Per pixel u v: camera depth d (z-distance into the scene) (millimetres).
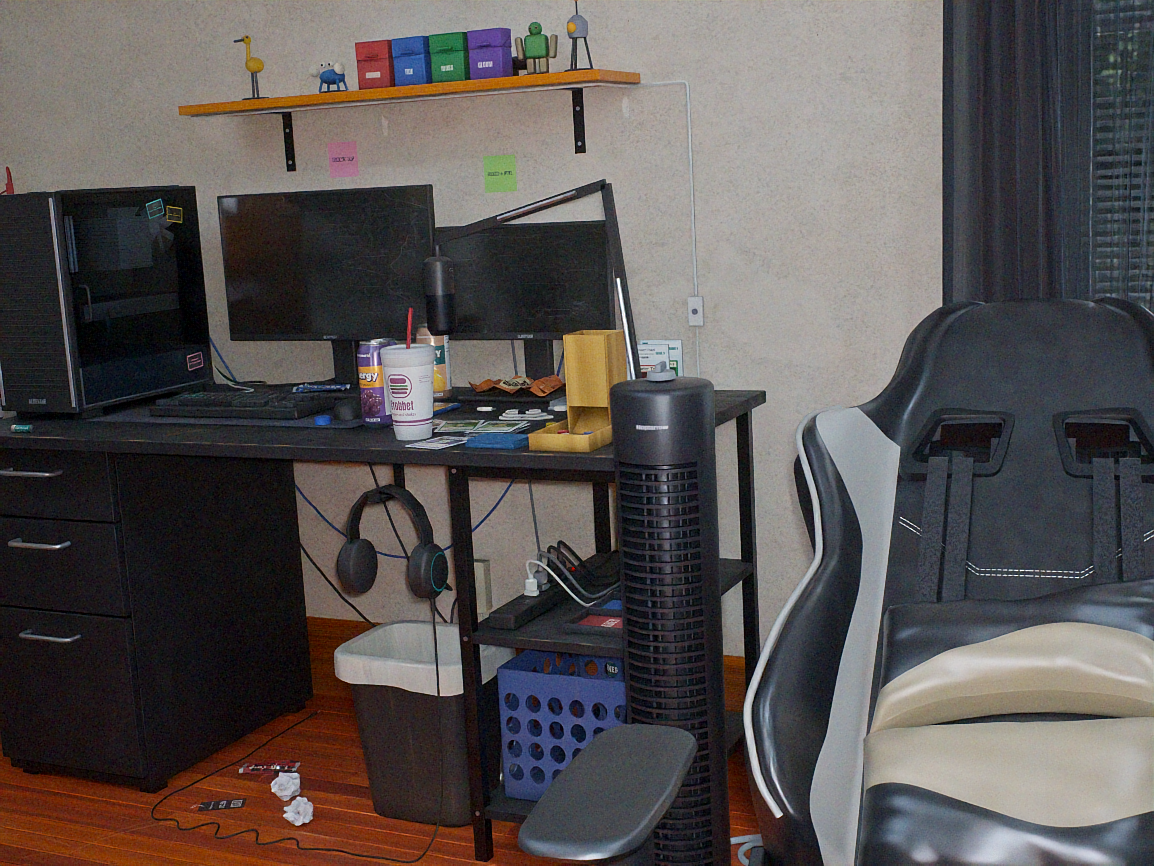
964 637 1513
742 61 2896
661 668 2054
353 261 3184
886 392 1873
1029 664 1481
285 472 3393
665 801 1186
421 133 3226
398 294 3150
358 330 3210
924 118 2768
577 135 3067
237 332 3349
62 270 2996
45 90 3651
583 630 2547
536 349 3082
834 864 1462
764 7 2859
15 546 2982
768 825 1468
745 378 3009
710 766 2090
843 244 2875
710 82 2931
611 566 2982
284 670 3409
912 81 2766
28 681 3086
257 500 3304
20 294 3051
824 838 1454
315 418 2813
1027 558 1678
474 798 2644
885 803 1401
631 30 2981
